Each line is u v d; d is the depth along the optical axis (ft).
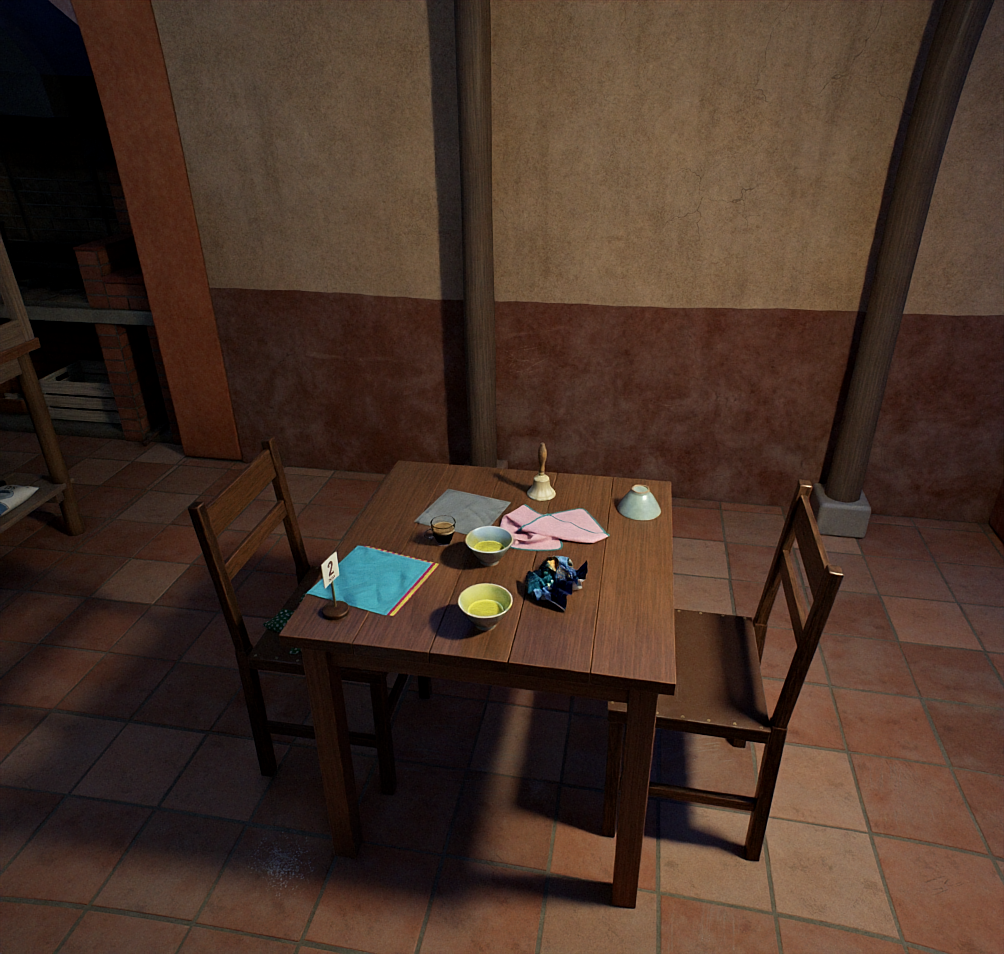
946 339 10.215
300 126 10.546
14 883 6.569
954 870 6.528
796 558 10.560
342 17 9.820
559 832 6.838
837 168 9.534
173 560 10.725
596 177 10.114
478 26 8.989
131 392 13.687
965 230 9.590
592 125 9.837
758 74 9.236
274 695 8.375
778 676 8.526
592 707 8.141
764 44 9.088
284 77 10.291
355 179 10.734
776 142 9.529
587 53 9.476
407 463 7.765
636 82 9.519
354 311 11.652
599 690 5.305
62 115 11.644
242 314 12.043
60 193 14.303
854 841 6.733
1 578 10.420
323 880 6.472
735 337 10.729
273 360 12.317
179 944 6.052
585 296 10.864
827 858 6.592
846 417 10.393
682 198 10.032
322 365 12.188
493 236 10.726
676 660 6.562
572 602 5.697
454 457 12.506
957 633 9.139
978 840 6.770
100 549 11.001
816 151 9.492
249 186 11.074
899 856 6.620
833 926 6.103
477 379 11.025
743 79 9.288
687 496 12.017
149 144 11.070
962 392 10.491
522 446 12.168
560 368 11.432
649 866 6.541
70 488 11.068
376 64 9.997
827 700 8.204
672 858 6.606
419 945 5.995
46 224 14.636
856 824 6.882
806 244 10.004
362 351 11.937
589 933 6.048
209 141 10.884
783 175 9.684
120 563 10.677
